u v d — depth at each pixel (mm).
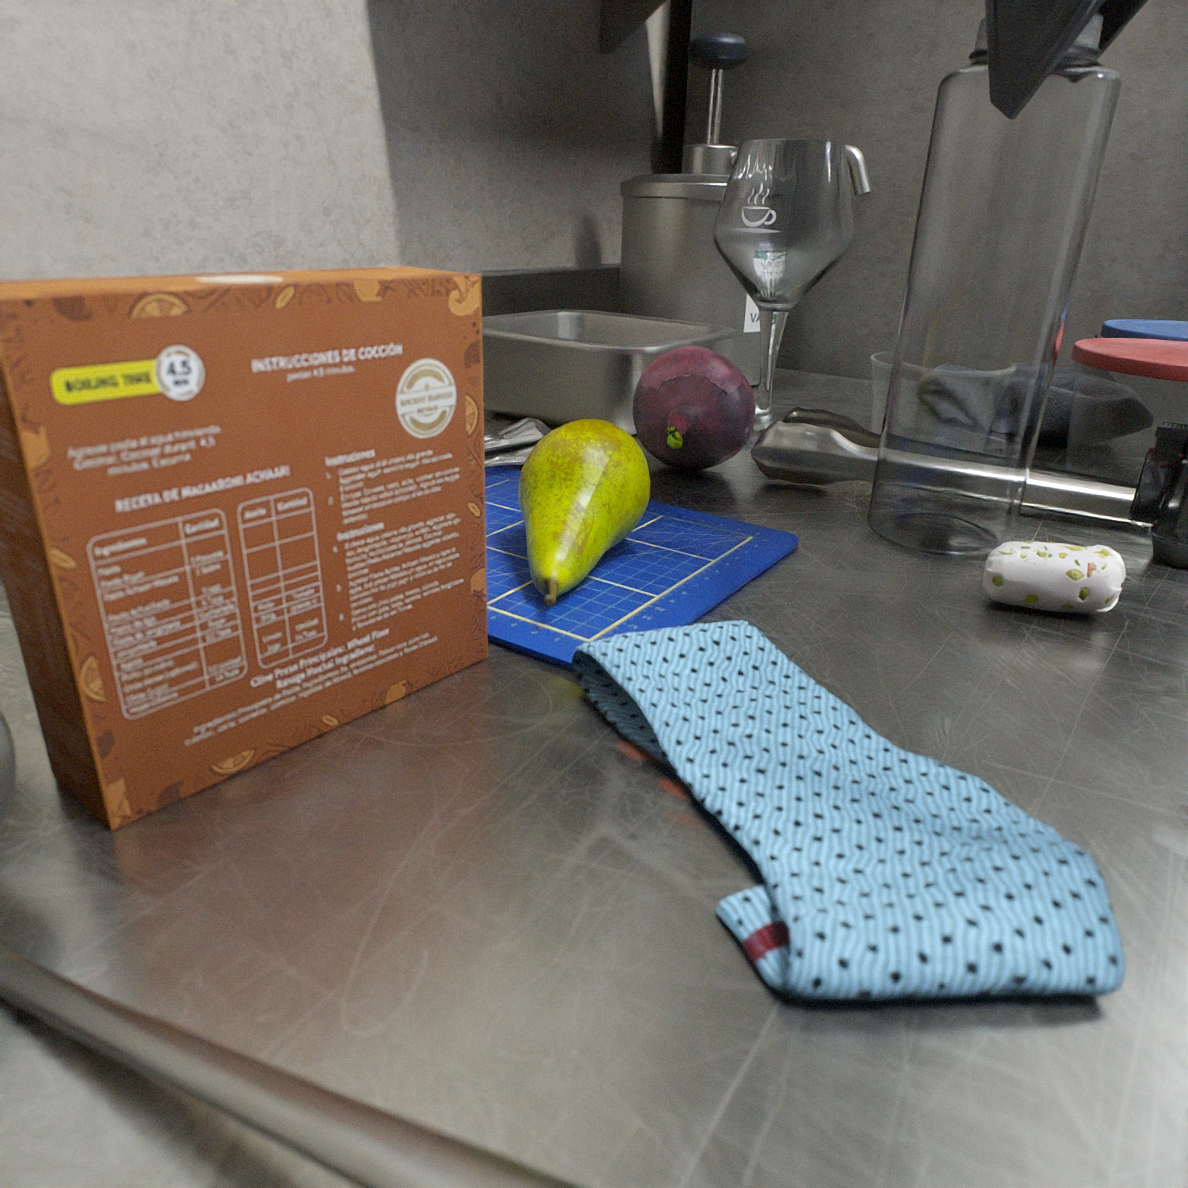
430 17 680
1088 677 317
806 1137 157
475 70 730
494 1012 179
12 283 199
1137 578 407
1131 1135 159
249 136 583
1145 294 753
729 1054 172
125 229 533
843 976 179
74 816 230
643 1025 177
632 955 193
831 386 823
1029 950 183
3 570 219
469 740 268
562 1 795
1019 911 191
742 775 246
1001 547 368
